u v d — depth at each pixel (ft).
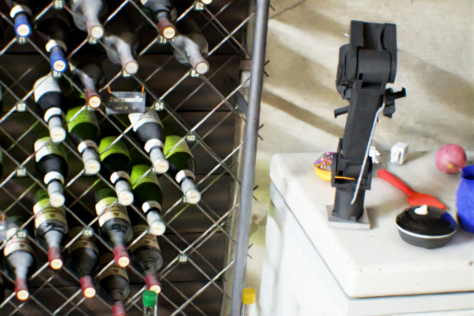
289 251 7.840
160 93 8.022
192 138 7.368
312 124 8.605
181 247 8.557
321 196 7.505
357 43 6.407
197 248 8.595
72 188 8.145
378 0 8.329
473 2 8.525
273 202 8.236
